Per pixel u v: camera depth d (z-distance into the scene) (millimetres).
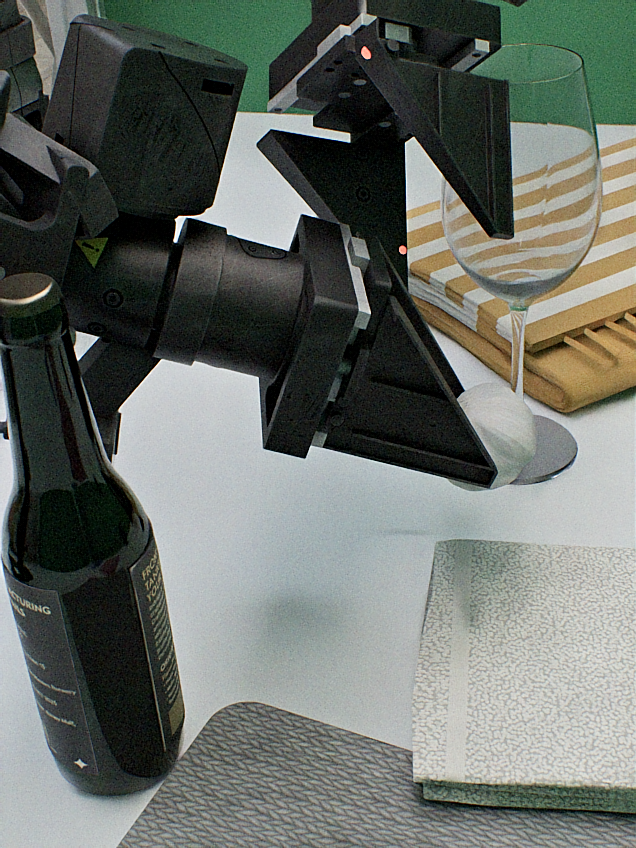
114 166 496
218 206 1063
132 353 556
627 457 739
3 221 473
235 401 815
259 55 1202
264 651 627
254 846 529
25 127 499
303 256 559
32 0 2248
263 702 600
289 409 530
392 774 555
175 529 711
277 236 1009
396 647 624
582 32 1116
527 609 610
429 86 560
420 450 564
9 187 505
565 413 780
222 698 603
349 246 568
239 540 700
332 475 743
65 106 517
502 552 647
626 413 776
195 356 543
